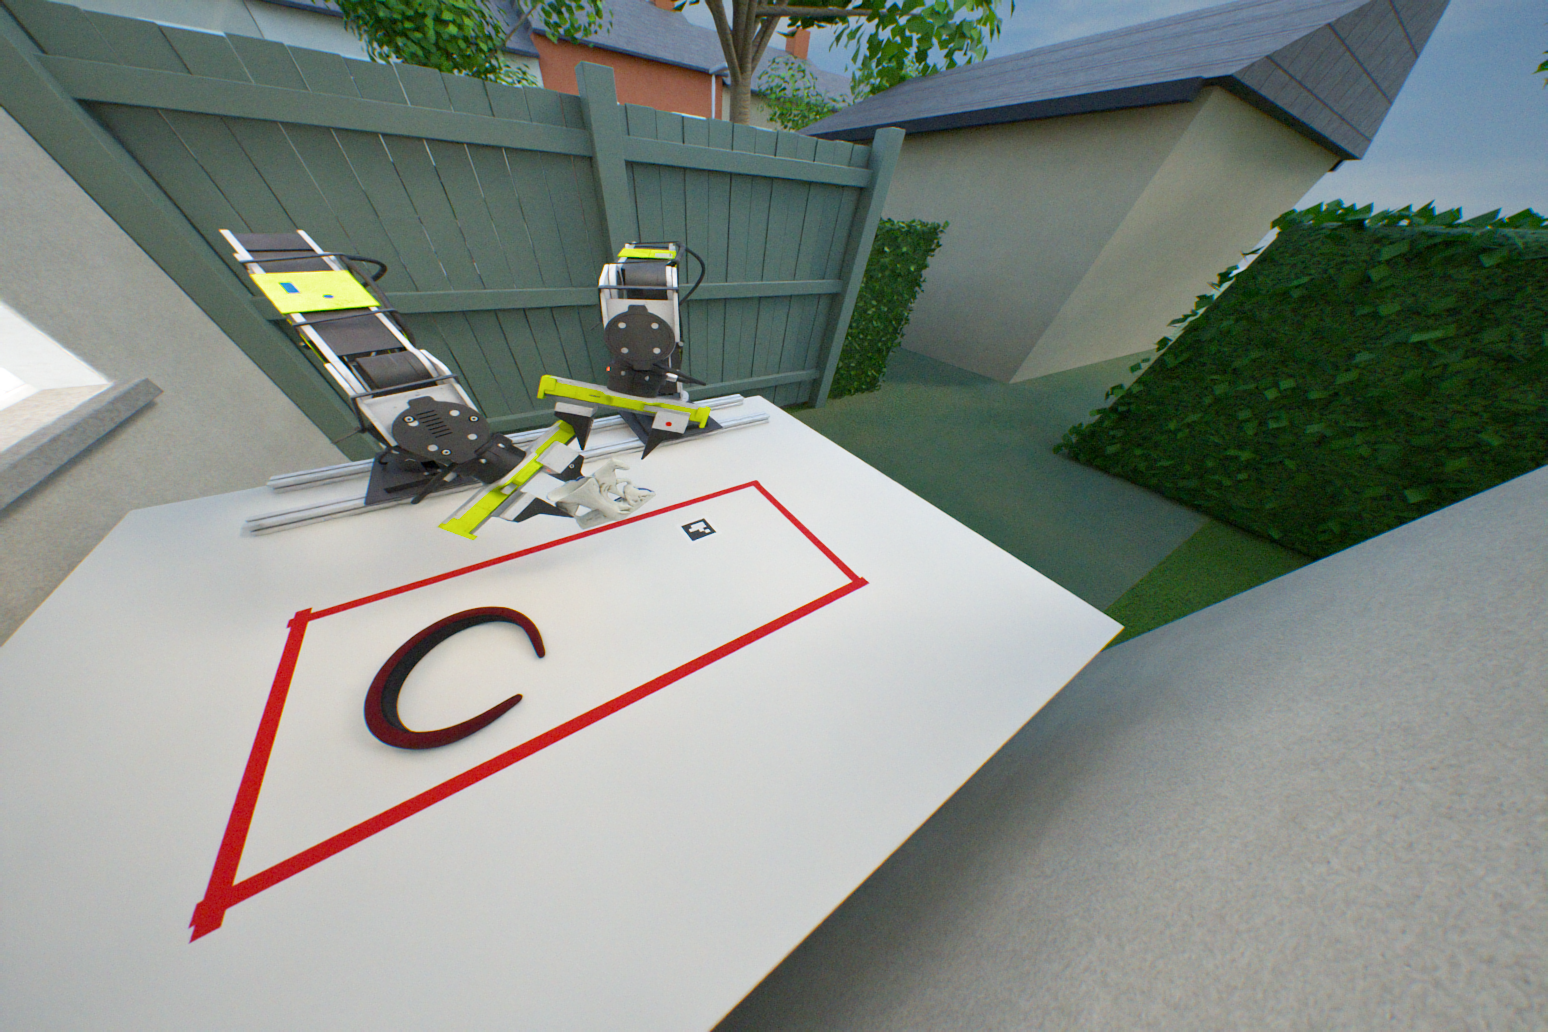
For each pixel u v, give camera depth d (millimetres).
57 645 440
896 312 2617
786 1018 417
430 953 277
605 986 269
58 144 831
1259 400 1689
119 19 815
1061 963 274
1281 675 421
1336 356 1494
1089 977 253
